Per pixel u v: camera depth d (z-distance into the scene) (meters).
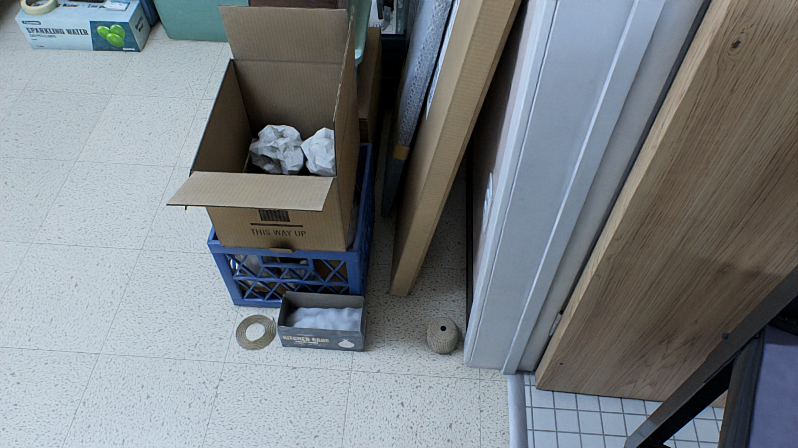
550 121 0.772
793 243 0.856
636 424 1.333
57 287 1.534
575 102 0.743
